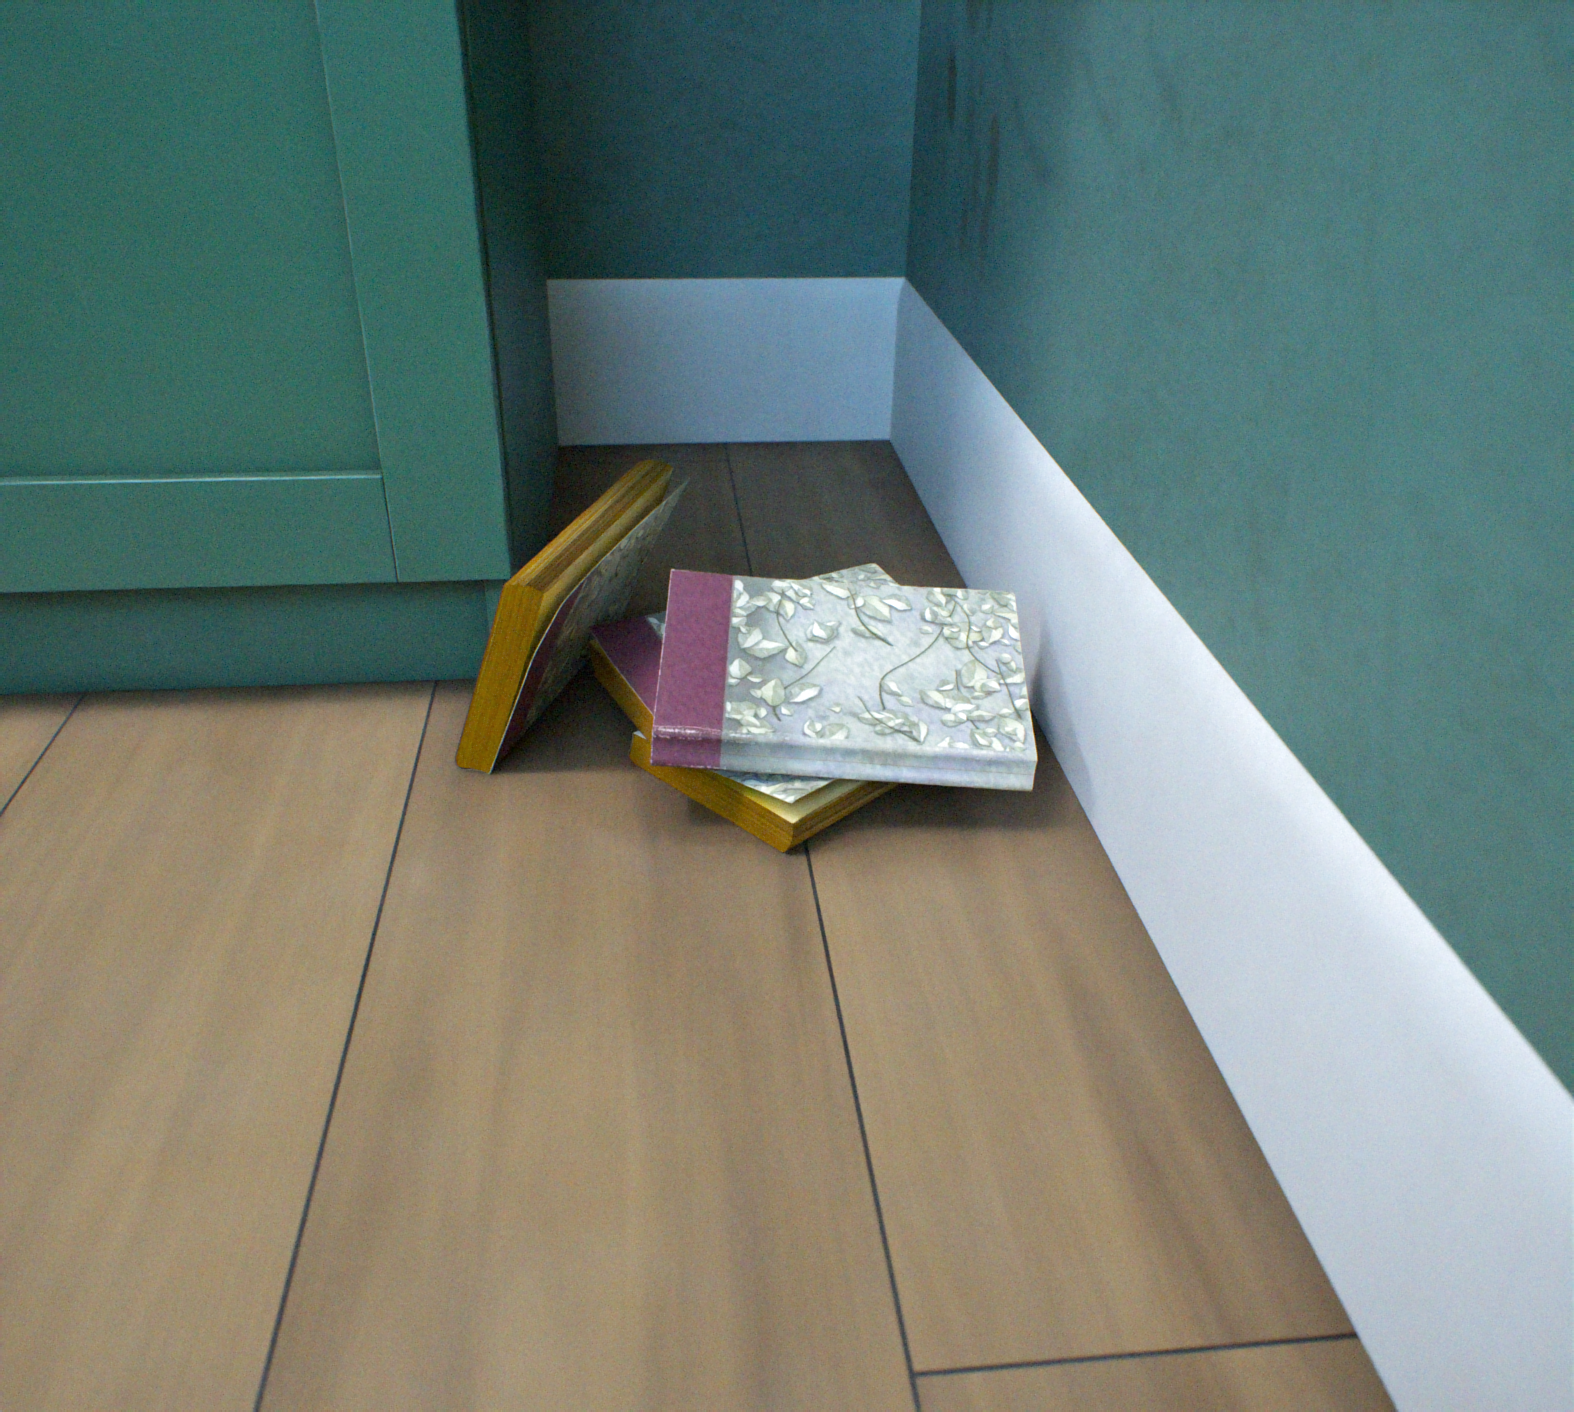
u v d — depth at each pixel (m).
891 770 0.584
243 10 0.532
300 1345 0.382
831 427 1.062
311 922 0.543
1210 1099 0.468
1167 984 0.519
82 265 0.574
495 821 0.606
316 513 0.632
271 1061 0.477
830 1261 0.408
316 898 0.557
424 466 0.626
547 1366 0.377
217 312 0.589
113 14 0.528
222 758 0.648
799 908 0.556
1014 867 0.582
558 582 0.592
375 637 0.702
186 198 0.565
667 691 0.593
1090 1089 0.471
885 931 0.544
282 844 0.589
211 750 0.655
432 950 0.529
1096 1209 0.426
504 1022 0.495
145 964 0.520
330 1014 0.498
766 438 1.061
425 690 0.709
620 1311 0.392
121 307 0.584
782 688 0.600
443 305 0.590
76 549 0.629
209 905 0.552
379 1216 0.420
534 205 0.888
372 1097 0.463
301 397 0.611
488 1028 0.492
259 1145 0.444
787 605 0.638
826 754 0.581
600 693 0.709
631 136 0.945
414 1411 0.365
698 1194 0.429
